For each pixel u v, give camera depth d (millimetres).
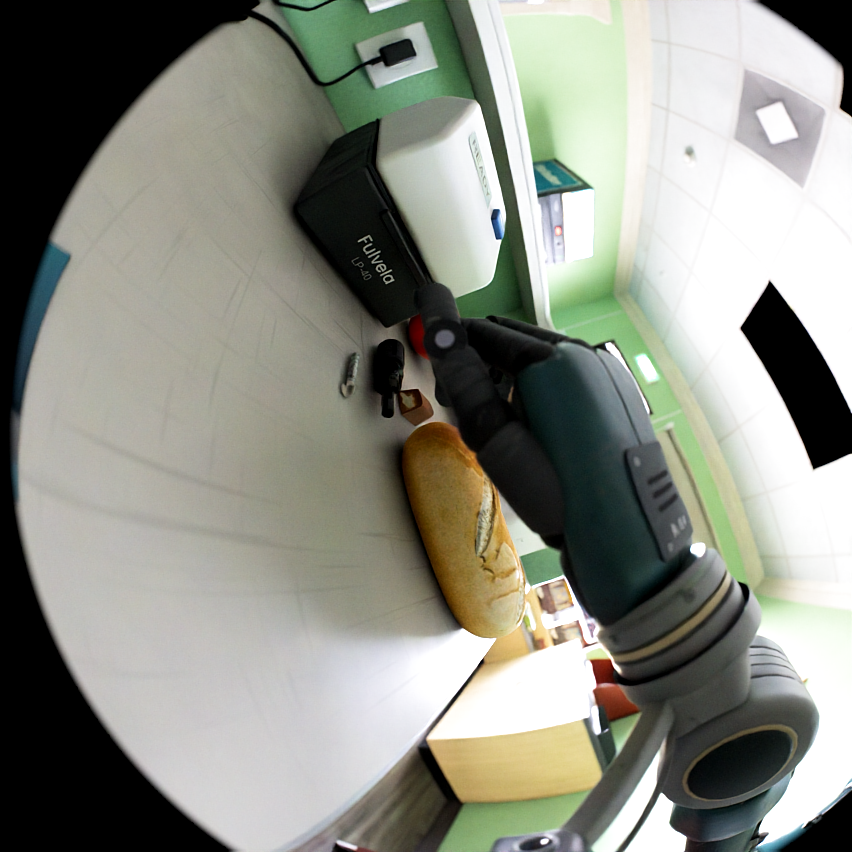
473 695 1427
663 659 74
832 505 1182
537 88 1171
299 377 109
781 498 1753
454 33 144
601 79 1094
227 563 51
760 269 1311
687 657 70
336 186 111
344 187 114
